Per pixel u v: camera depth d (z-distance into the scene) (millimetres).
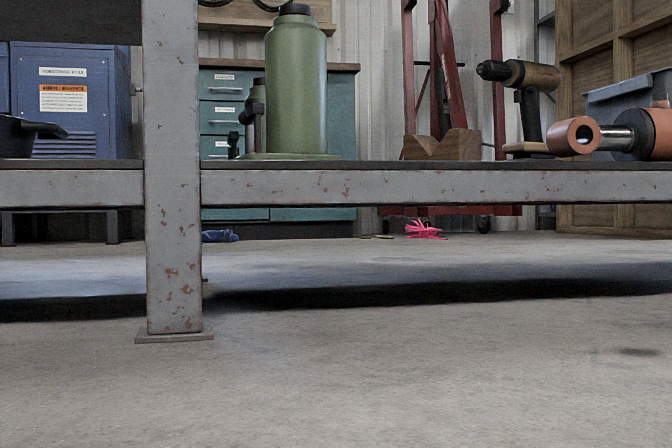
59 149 2890
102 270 1603
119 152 3045
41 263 1861
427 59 4068
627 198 832
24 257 2136
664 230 2899
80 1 1036
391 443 386
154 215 703
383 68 4021
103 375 557
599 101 1376
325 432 406
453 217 4117
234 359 612
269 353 636
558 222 3760
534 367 567
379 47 3994
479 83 4154
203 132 3143
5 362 611
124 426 423
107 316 879
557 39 3739
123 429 417
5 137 936
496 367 568
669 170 846
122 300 1040
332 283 1249
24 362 610
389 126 4035
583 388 499
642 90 1257
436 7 3794
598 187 823
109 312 915
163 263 706
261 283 1265
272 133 905
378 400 474
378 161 761
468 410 447
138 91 3527
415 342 680
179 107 707
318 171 746
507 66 1289
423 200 773
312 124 898
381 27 4003
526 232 3863
